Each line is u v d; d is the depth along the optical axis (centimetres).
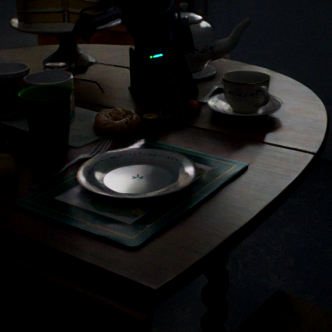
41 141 95.9
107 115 108.4
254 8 273.9
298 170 93.0
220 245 74.0
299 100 123.7
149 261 70.8
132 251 72.8
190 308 182.5
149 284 66.7
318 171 269.1
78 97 127.3
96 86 134.4
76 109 119.6
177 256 71.7
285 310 107.8
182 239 75.2
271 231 222.7
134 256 71.8
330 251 209.9
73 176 91.0
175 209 81.2
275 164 95.2
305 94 127.2
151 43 74.7
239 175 91.7
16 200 85.3
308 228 224.3
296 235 219.9
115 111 110.2
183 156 92.8
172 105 79.5
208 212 81.3
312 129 108.7
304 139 104.4
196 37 132.9
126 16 75.7
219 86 132.3
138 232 75.9
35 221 79.8
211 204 83.4
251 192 86.5
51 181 90.3
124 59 155.6
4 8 232.3
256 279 195.5
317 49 263.7
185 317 178.7
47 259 74.8
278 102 116.8
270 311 107.5
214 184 87.9
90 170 89.3
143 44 74.9
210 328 110.9
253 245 214.1
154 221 78.3
